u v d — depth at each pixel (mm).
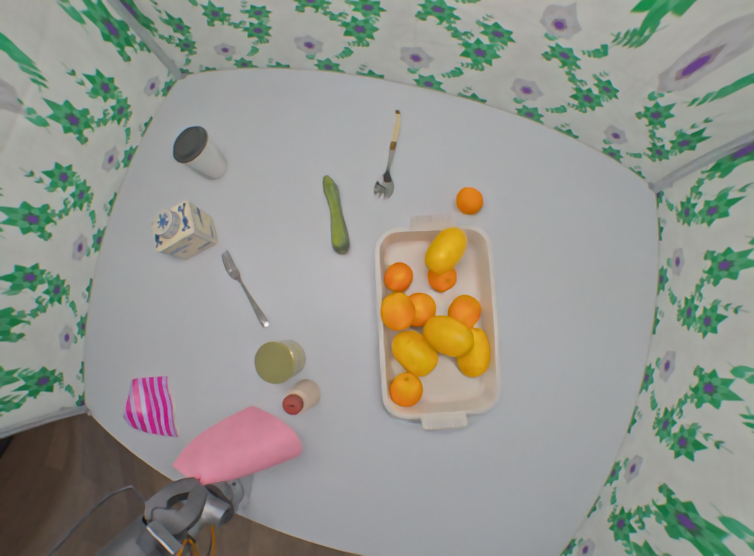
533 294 672
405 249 678
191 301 693
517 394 657
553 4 309
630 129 522
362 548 638
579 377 654
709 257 414
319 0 449
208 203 709
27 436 1532
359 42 596
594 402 648
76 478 1496
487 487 643
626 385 647
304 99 723
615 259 671
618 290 666
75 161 485
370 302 681
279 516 650
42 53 410
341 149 709
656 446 465
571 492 631
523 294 672
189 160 578
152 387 671
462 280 670
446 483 647
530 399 655
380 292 605
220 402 674
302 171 707
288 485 656
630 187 684
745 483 314
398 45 583
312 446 661
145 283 700
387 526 642
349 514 647
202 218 644
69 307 599
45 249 472
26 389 486
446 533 636
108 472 1495
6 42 389
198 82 745
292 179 707
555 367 658
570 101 567
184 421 672
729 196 396
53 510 1482
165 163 724
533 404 654
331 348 676
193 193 713
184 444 668
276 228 699
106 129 544
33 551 1465
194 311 691
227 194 709
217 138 723
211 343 684
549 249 678
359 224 694
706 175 438
